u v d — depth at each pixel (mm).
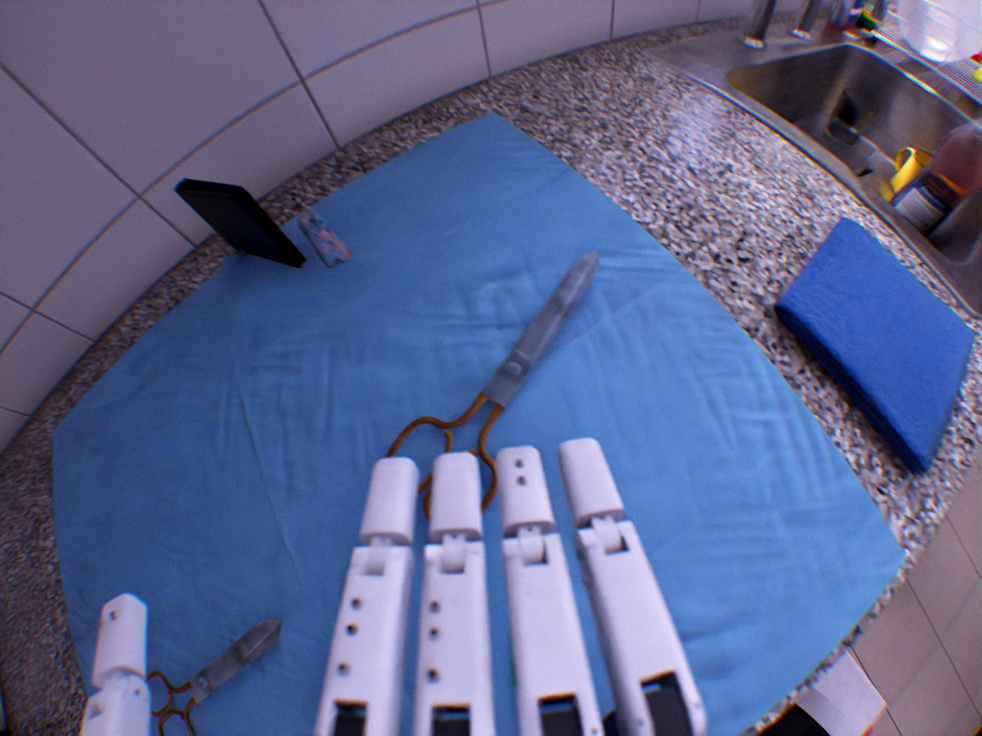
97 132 181
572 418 204
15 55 99
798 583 145
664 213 251
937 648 552
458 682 55
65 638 177
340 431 221
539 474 103
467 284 249
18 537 227
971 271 185
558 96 330
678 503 177
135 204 249
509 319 234
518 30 322
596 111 312
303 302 266
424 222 278
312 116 299
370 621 67
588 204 262
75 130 166
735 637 142
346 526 197
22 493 250
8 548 223
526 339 217
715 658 140
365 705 57
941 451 148
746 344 203
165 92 198
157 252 301
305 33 229
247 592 186
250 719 151
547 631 63
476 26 300
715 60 339
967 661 490
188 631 178
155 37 160
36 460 265
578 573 172
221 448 229
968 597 576
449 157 307
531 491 97
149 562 201
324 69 267
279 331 260
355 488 206
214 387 250
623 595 68
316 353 246
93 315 290
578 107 318
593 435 199
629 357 212
